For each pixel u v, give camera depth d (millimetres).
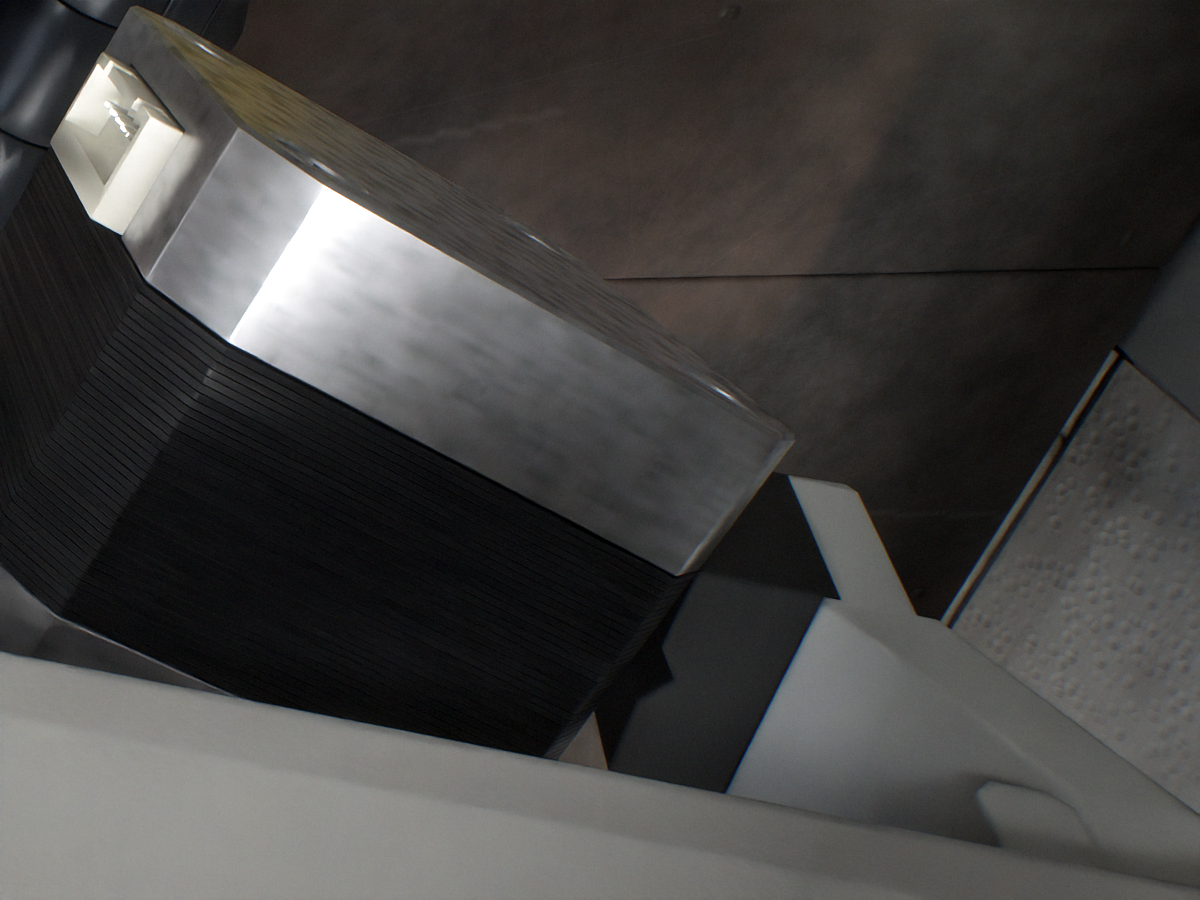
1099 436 580
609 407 109
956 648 117
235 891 78
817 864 85
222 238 105
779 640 123
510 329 106
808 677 122
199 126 110
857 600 120
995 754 110
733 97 372
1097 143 411
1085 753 109
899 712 116
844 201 400
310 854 80
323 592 112
